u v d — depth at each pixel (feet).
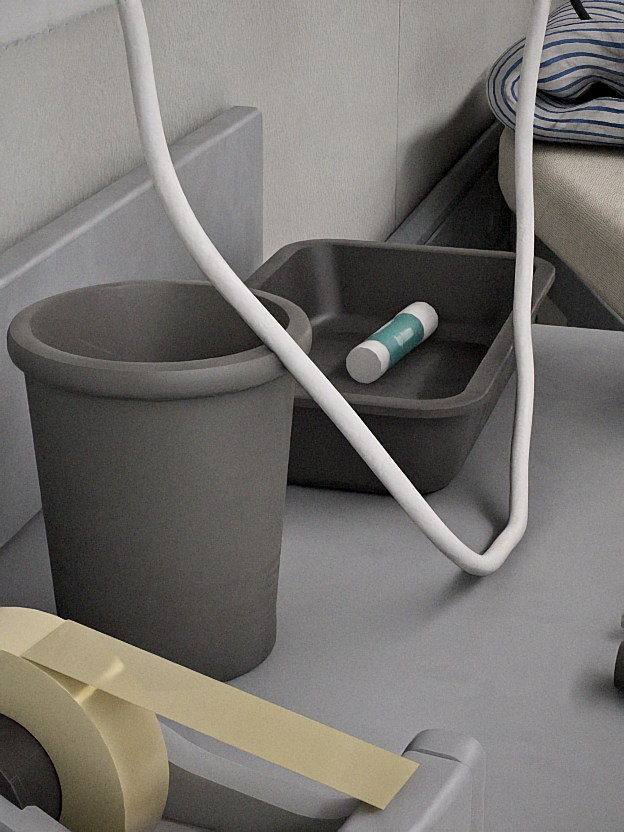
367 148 3.750
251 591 1.786
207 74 2.759
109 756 1.344
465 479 2.271
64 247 2.149
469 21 4.634
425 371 2.592
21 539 2.103
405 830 1.244
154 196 2.418
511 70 3.858
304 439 2.198
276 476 1.767
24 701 1.362
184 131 2.686
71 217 2.235
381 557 2.065
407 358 2.642
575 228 3.577
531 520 2.159
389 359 2.558
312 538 2.110
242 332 1.864
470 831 1.348
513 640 1.885
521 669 1.829
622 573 2.030
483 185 4.618
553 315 6.636
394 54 3.895
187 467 1.691
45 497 1.775
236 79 2.894
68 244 2.160
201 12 2.707
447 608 1.951
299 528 2.135
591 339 2.766
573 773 1.654
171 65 2.607
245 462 1.719
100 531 1.726
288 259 2.685
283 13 3.100
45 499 1.776
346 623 1.918
